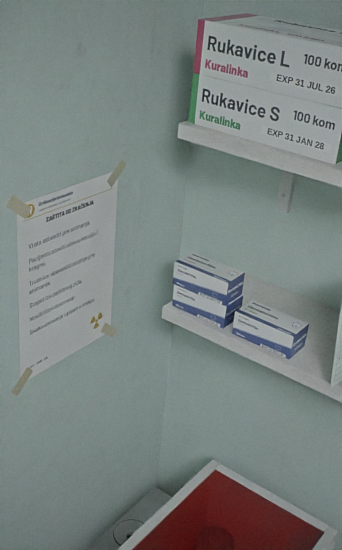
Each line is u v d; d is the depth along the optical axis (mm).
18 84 886
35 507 1244
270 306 1169
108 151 1073
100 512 1445
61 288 1093
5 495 1160
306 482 1346
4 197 932
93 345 1218
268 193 1186
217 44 937
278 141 930
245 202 1220
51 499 1277
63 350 1152
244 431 1400
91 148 1039
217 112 973
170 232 1296
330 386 981
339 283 1160
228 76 943
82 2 926
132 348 1327
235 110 954
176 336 1427
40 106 929
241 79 933
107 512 1470
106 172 1087
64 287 1098
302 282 1203
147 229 1231
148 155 1160
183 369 1446
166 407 1515
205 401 1438
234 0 1107
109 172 1092
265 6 1080
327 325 1130
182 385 1463
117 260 1190
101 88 1013
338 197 1111
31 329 1068
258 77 917
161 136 1171
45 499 1261
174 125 1190
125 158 1113
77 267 1107
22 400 1110
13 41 857
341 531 1333
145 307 1314
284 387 1302
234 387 1377
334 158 889
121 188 1131
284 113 911
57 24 904
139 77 1073
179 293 1126
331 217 1130
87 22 946
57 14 899
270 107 921
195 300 1110
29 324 1060
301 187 1144
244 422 1392
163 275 1328
